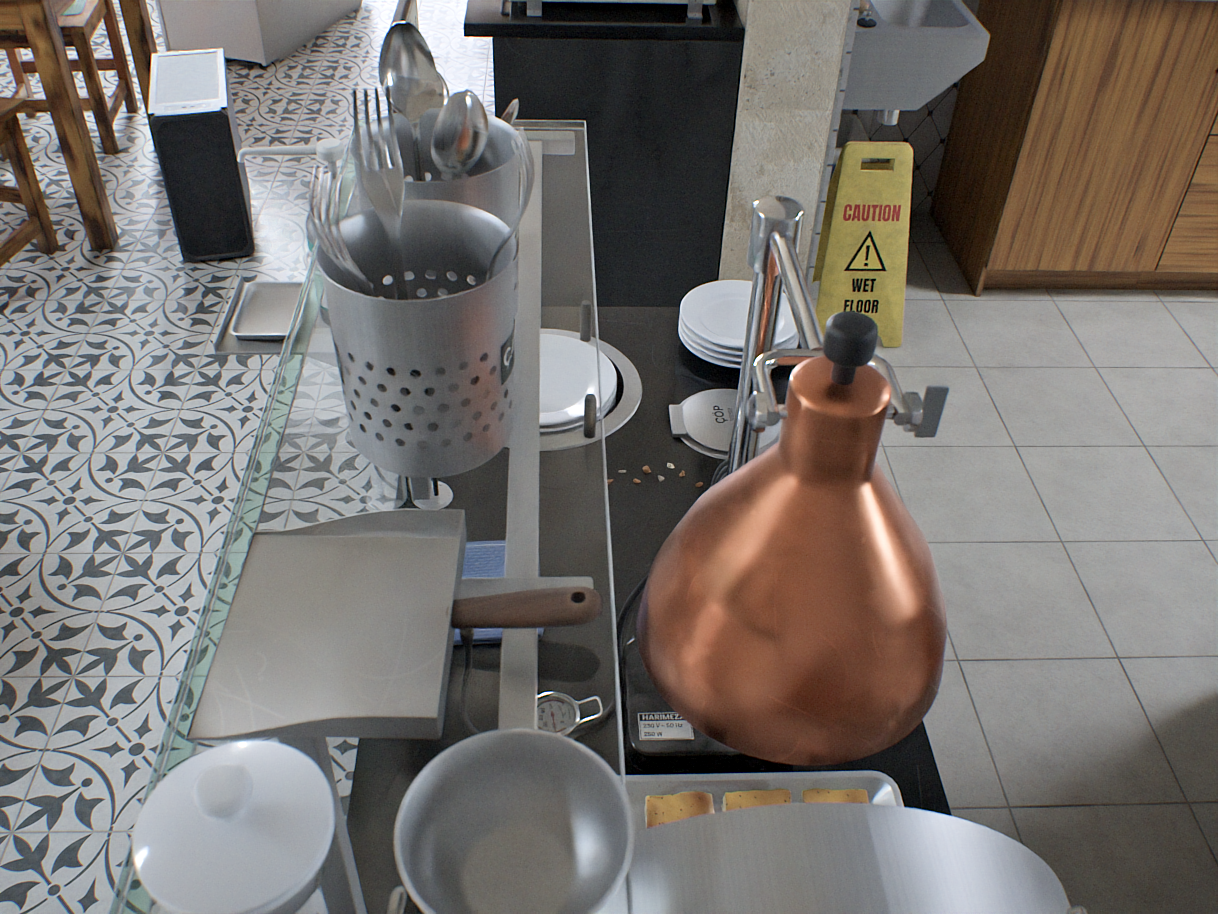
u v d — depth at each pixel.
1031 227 3.064
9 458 2.570
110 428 2.663
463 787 0.468
